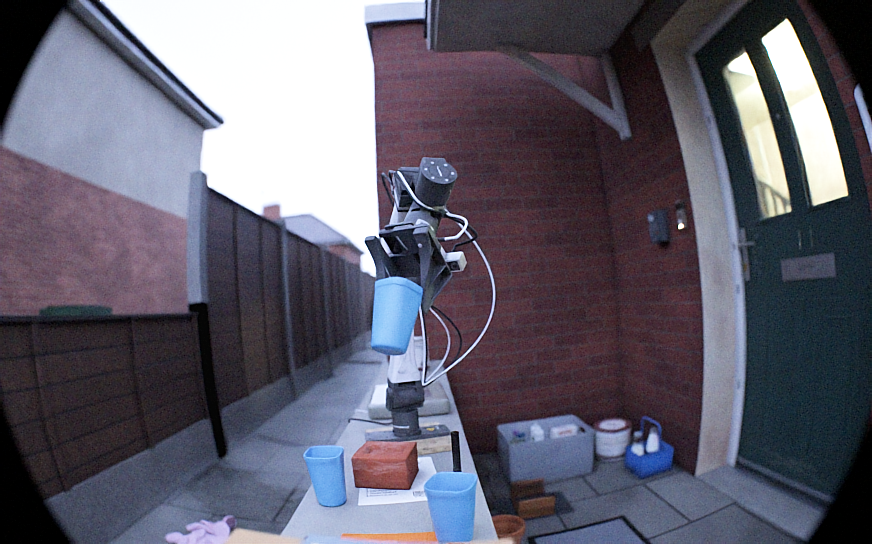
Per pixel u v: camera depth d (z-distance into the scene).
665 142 1.693
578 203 2.448
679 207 1.622
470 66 2.491
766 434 1.247
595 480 1.715
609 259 2.430
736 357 1.507
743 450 1.392
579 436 1.812
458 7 1.693
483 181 2.435
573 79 2.513
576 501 1.541
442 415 1.181
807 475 0.922
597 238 2.437
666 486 1.466
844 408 0.802
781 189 3.307
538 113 2.482
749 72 2.426
